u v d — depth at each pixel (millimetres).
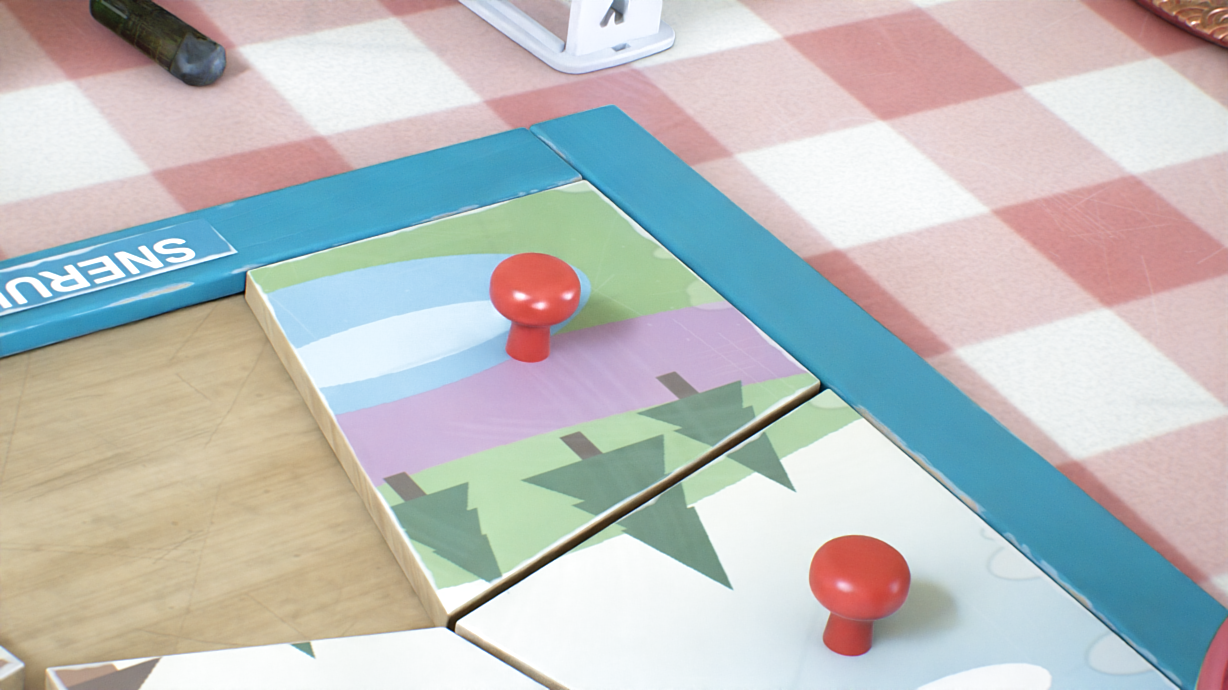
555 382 550
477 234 585
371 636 491
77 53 640
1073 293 609
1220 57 691
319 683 481
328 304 561
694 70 662
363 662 486
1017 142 652
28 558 507
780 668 495
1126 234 628
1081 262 618
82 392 543
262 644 496
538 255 552
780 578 513
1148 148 656
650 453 537
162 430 537
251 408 545
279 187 609
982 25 691
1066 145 653
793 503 530
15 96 625
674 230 593
